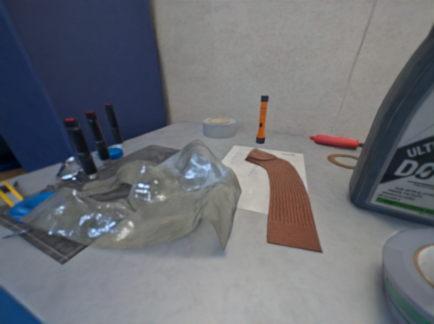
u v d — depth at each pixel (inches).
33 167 30.27
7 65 20.17
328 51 23.34
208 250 9.72
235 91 30.46
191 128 30.42
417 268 6.84
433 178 10.17
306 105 26.90
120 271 8.68
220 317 7.10
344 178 16.42
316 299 7.70
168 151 21.42
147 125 32.57
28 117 23.46
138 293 7.84
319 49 23.62
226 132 25.65
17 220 11.15
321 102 25.95
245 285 8.14
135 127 30.41
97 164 18.55
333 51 23.15
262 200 13.51
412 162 10.28
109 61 24.70
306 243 9.97
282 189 14.52
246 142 24.56
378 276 8.64
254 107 30.26
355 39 21.94
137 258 9.27
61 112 21.23
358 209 12.73
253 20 25.28
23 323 37.21
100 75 24.05
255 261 9.17
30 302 7.69
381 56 21.67
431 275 7.93
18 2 17.33
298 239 10.21
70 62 21.12
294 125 28.80
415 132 9.73
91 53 22.73
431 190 10.43
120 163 18.58
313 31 23.15
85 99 23.06
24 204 11.77
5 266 9.07
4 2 16.69
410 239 7.91
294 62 25.29
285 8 23.38
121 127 28.14
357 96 24.01
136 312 7.25
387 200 11.62
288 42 24.65
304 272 8.70
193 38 29.70
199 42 29.56
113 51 24.91
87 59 22.47
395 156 10.52
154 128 34.20
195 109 35.22
